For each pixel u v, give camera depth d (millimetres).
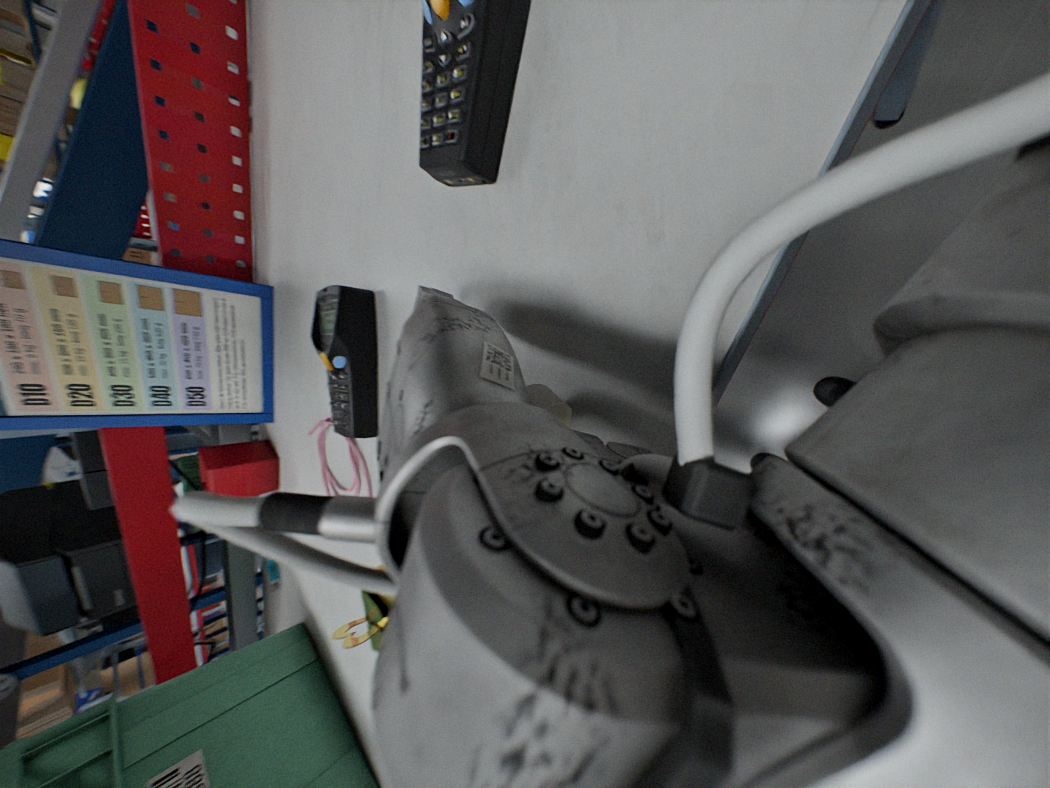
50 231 746
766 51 128
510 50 191
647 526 54
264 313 550
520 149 205
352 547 454
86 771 422
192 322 510
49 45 665
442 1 182
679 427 65
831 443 54
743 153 136
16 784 394
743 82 134
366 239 336
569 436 77
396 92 278
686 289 155
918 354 52
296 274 471
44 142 705
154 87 440
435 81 206
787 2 123
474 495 56
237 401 588
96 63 700
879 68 112
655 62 153
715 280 59
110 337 470
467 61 188
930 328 53
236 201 539
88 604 683
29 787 399
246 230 562
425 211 271
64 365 457
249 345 562
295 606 691
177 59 443
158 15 420
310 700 551
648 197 161
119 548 679
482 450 65
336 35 328
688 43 144
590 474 61
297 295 478
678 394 65
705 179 146
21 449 853
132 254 1803
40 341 437
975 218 53
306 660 596
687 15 143
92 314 451
